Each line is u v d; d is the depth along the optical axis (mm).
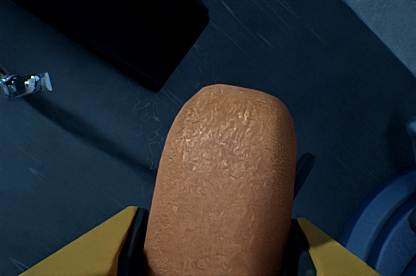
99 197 536
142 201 549
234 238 118
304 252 128
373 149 620
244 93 125
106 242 122
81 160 528
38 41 507
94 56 522
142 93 539
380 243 594
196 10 466
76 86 520
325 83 595
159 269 123
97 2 475
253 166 117
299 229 143
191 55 549
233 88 128
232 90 126
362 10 1663
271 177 118
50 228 525
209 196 118
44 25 507
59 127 519
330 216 612
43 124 515
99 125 530
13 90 428
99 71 525
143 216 144
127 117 537
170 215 121
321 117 597
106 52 490
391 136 625
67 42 514
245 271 120
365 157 618
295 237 137
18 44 502
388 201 609
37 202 520
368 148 618
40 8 470
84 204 532
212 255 119
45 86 431
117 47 490
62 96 517
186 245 120
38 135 514
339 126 605
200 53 552
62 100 518
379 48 610
